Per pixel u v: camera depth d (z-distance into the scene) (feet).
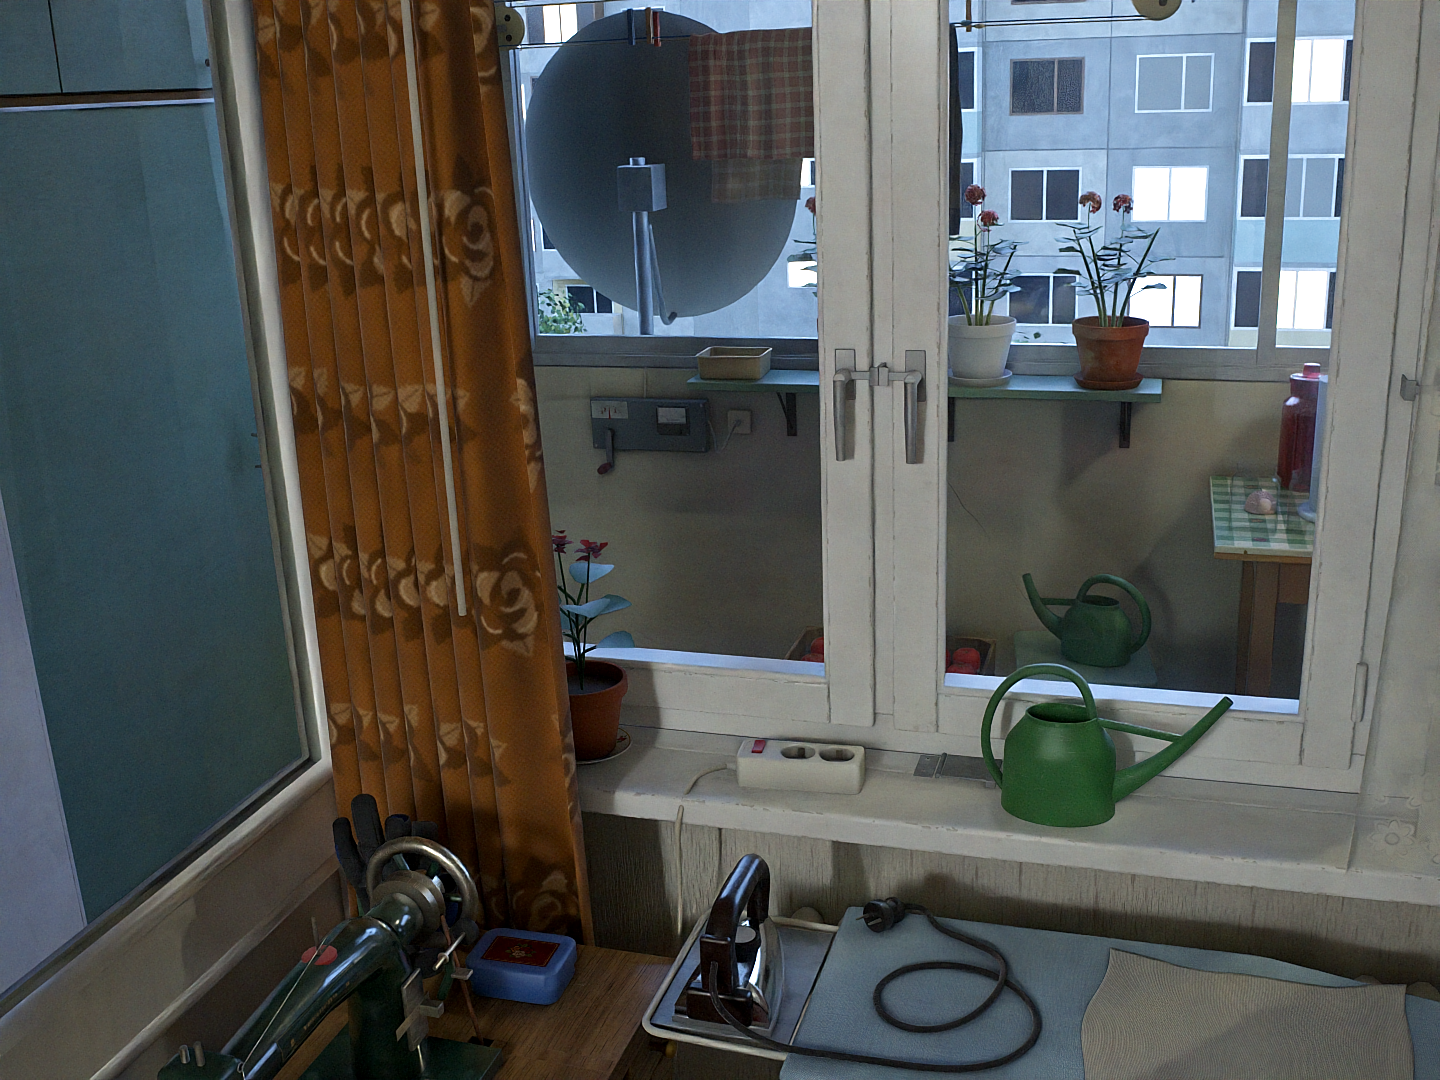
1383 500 5.095
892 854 5.925
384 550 5.344
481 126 4.846
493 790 5.494
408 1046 4.552
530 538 5.230
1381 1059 4.348
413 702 5.461
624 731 6.108
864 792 5.629
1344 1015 4.565
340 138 4.889
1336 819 5.262
